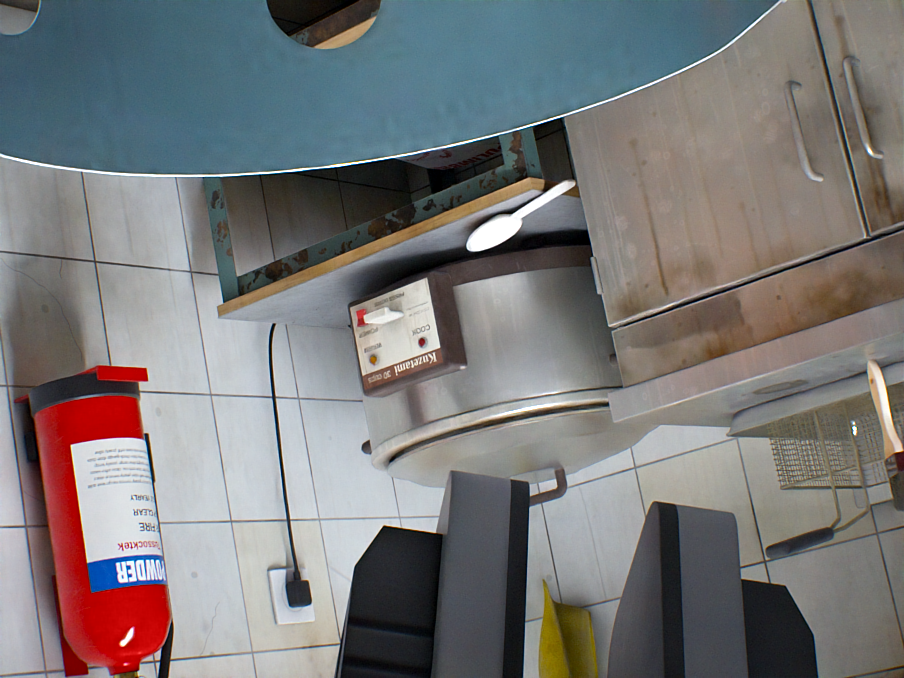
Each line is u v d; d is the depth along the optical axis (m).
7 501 2.814
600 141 2.739
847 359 2.520
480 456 2.974
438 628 0.160
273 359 3.322
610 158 2.727
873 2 2.501
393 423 3.004
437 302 2.923
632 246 2.693
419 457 3.005
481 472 3.033
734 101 2.613
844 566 3.139
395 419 2.999
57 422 2.772
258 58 0.467
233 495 3.155
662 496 3.355
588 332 2.958
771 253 2.560
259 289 3.093
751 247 2.579
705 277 2.618
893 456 2.497
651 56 0.450
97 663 2.730
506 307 2.942
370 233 2.978
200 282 3.245
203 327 3.219
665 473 3.355
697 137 2.644
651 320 2.673
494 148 3.455
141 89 0.452
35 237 3.004
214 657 3.021
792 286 2.547
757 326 2.573
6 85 0.424
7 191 2.989
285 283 3.060
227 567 3.098
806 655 0.167
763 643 0.167
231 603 3.081
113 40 0.451
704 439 3.314
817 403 2.663
